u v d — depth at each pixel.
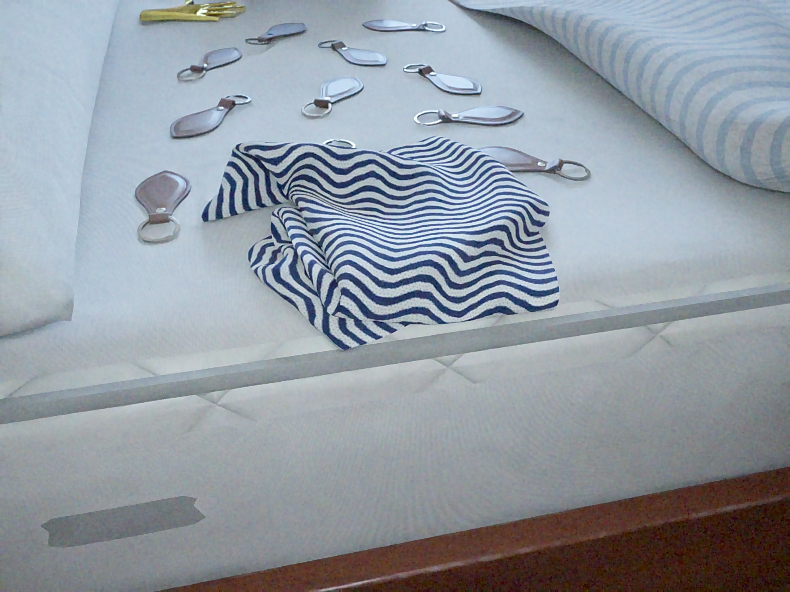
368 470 0.465
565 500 0.539
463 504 0.515
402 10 0.928
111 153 0.605
